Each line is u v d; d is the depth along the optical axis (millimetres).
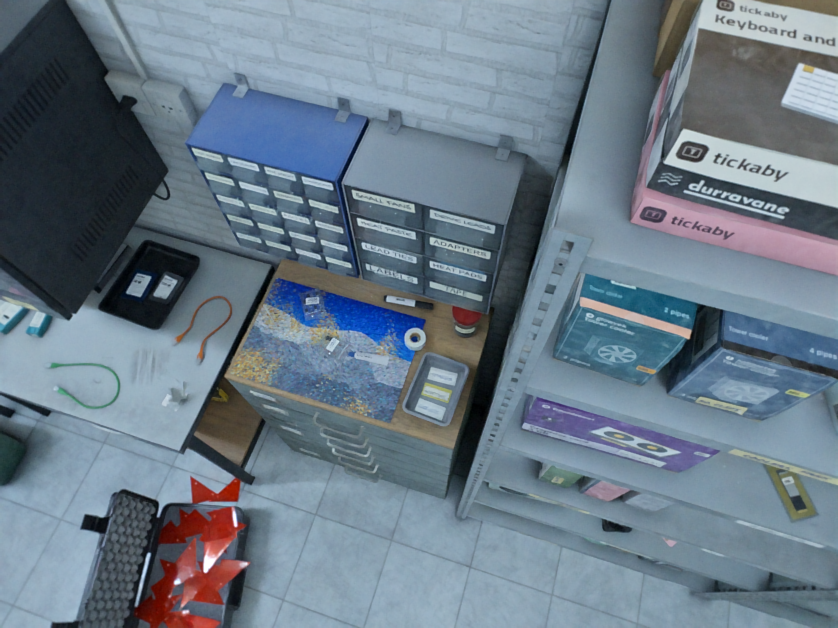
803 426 794
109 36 1128
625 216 526
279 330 1558
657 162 462
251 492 2225
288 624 2028
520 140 1036
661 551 1695
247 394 1606
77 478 2250
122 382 1624
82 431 2332
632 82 600
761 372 679
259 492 2225
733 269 501
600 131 570
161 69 1166
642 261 505
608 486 1286
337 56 996
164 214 1742
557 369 832
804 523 1069
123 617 1879
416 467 1780
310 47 997
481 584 2082
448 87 981
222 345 1673
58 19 1068
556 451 1128
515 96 954
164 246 1787
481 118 1019
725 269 501
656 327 672
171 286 1744
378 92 1040
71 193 1208
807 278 497
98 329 1696
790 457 776
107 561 1781
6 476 2218
